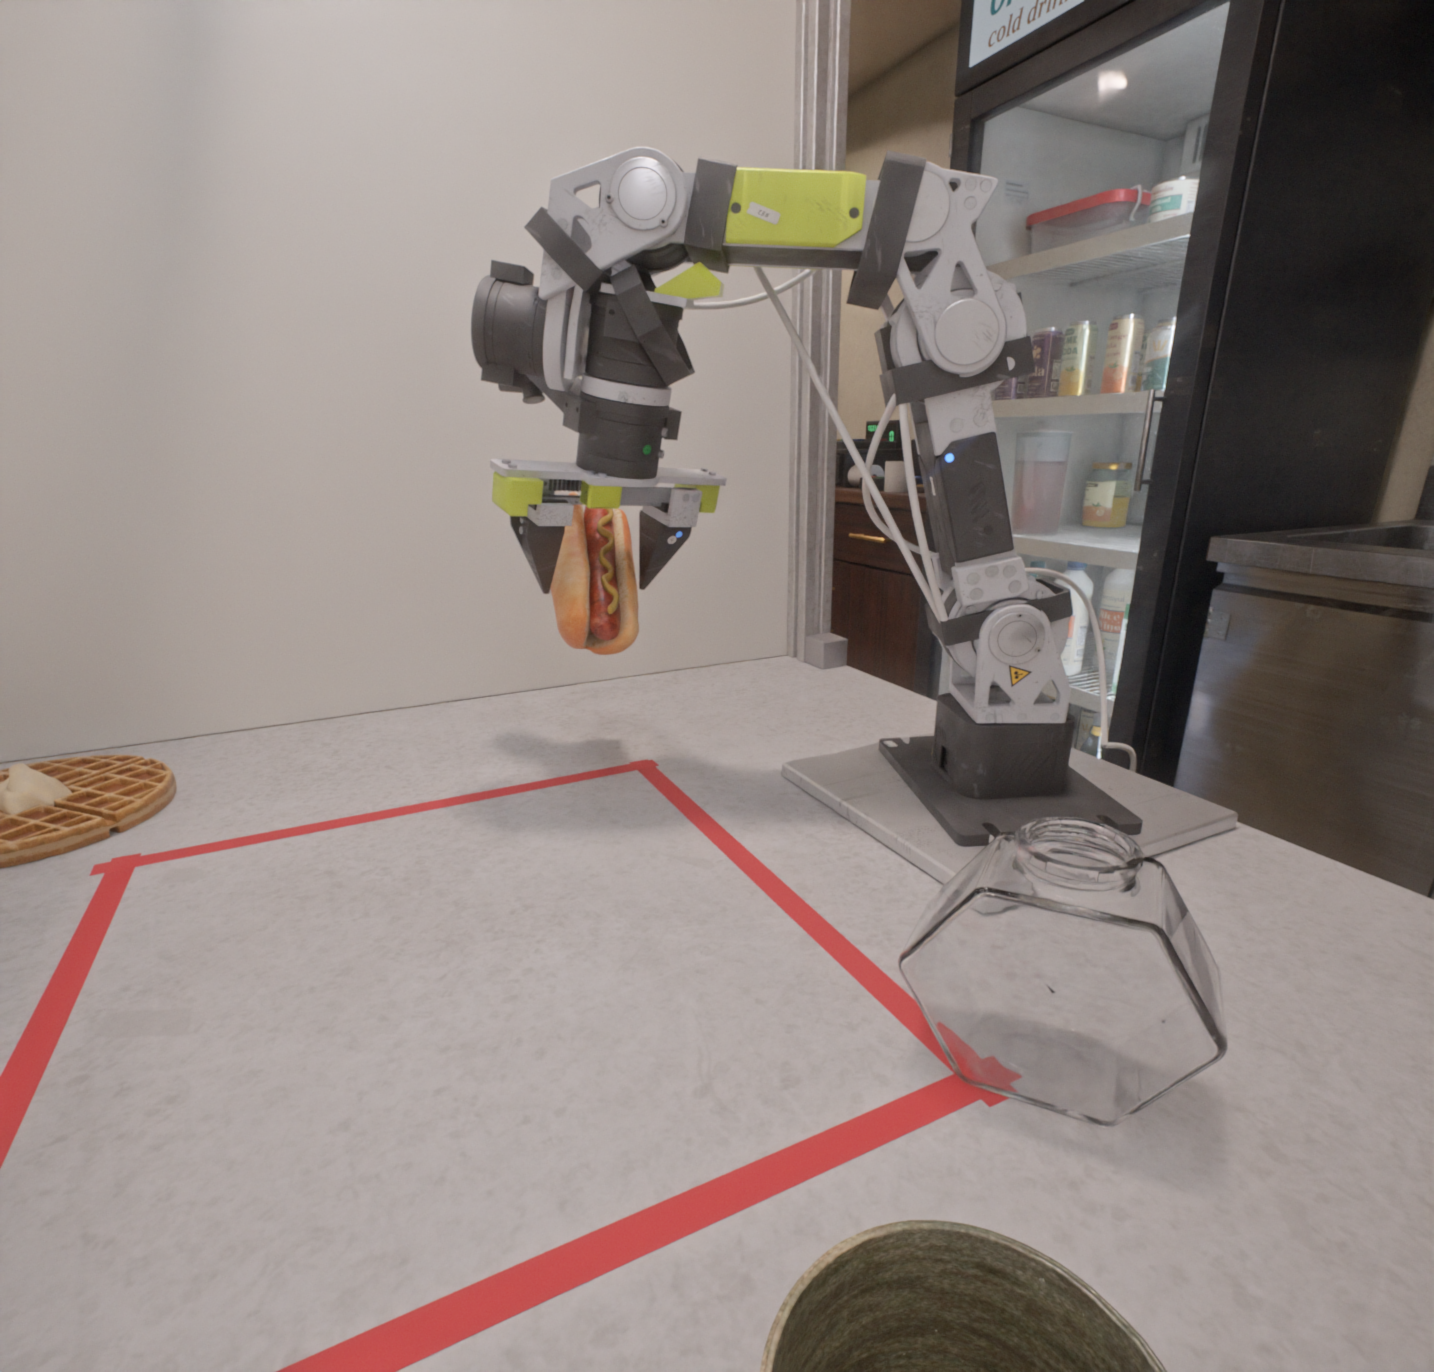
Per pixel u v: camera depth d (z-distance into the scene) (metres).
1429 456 1.478
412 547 0.787
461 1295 0.253
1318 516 1.448
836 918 0.457
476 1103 0.328
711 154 0.799
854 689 0.881
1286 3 1.058
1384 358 1.392
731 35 0.775
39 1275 0.261
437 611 0.816
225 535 0.713
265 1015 0.380
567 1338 0.240
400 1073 0.344
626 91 0.749
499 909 0.468
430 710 0.822
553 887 0.491
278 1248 0.268
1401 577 1.031
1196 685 1.340
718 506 0.920
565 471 0.505
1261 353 1.246
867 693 0.867
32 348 0.619
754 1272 0.259
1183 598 1.344
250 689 0.760
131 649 0.707
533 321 0.472
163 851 0.536
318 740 0.739
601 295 0.468
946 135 2.379
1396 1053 0.350
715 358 0.866
